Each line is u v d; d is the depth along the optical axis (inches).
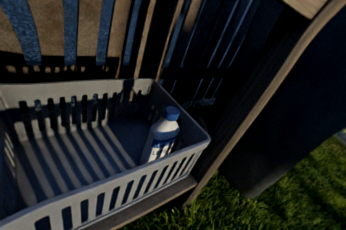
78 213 11.70
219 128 17.33
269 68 12.97
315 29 11.41
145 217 24.28
